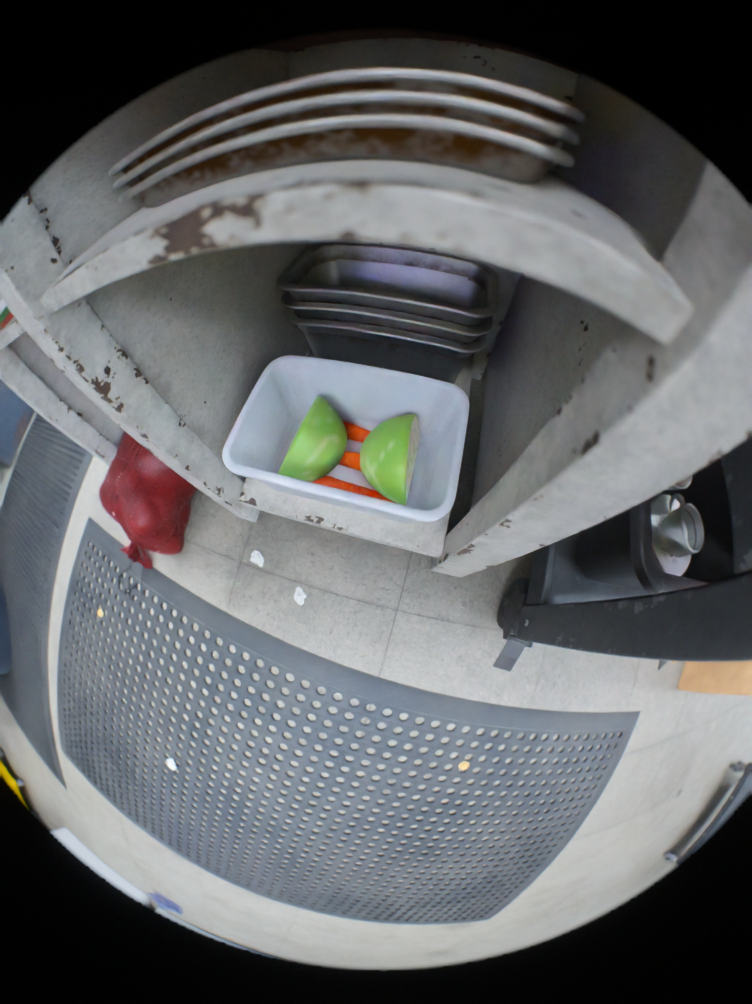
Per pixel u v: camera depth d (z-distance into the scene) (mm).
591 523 172
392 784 391
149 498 413
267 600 514
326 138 54
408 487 418
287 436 501
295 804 361
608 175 81
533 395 294
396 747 418
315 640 493
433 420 462
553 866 232
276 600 514
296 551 545
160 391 253
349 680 463
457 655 486
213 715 422
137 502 402
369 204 53
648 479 107
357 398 460
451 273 406
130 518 392
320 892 234
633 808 274
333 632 499
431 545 451
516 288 415
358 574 533
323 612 510
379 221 58
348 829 340
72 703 360
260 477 349
